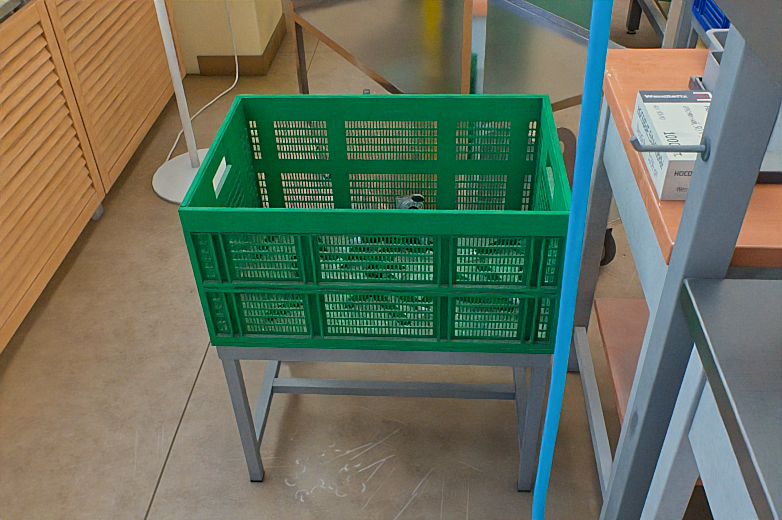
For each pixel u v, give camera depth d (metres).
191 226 1.153
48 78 1.999
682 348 0.924
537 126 1.435
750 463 0.657
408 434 1.658
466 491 1.538
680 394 0.914
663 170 0.959
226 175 1.353
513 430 1.657
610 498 1.193
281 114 1.456
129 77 2.498
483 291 1.196
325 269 1.200
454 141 1.467
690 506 1.494
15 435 1.692
